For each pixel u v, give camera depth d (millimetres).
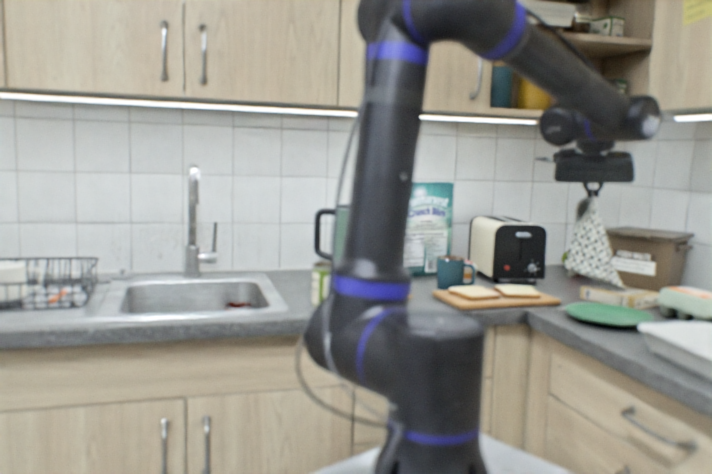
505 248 1942
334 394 1570
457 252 2245
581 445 1489
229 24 1631
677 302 1577
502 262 1946
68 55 1542
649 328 1337
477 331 1003
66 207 1884
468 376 996
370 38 1164
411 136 1149
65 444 1414
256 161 2016
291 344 1524
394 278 1138
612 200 2257
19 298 1518
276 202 2049
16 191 1844
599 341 1380
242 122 1989
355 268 1139
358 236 1152
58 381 1393
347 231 1176
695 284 1903
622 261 1870
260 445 1535
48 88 1539
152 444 1465
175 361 1455
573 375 1516
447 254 2078
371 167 1141
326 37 1702
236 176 2005
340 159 2088
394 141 1135
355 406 1589
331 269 1153
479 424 1037
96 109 1872
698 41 1476
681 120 1962
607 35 2042
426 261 2043
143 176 1931
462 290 1711
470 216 2241
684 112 1563
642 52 2096
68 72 1546
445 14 1040
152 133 1922
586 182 1694
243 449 1525
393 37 1127
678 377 1170
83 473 1432
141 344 1430
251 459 1534
